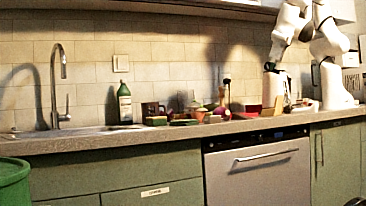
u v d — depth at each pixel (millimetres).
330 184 1871
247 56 2359
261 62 2419
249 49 2370
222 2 1899
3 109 1604
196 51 2162
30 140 1120
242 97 2324
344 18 2413
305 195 1756
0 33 1603
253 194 1581
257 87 2391
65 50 1771
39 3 1620
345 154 1947
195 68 2154
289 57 2560
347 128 1962
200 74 2170
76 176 1201
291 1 1835
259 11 2081
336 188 1899
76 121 1789
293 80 2570
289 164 1700
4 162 848
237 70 2312
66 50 1774
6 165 795
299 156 1738
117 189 1274
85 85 1820
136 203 1308
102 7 1823
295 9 1608
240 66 2326
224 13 2148
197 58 2164
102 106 1862
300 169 1740
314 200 1800
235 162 1535
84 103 1814
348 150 1963
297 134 1734
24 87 1660
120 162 1285
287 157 1694
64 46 1769
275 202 1648
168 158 1383
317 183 1813
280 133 1674
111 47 1897
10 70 1627
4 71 1611
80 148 1173
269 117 1672
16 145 1066
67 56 1776
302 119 1705
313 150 1801
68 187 1185
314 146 1805
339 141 1918
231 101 2278
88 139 1189
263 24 2445
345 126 1952
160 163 1365
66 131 1647
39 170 1137
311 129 1796
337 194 1904
